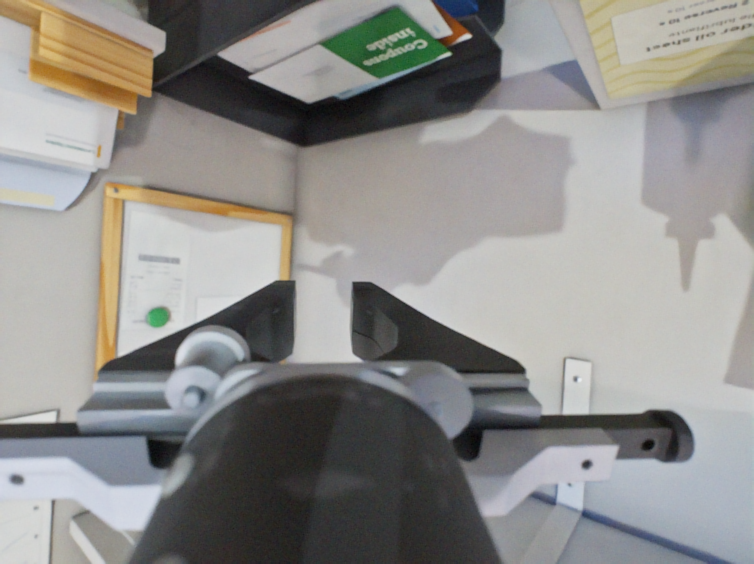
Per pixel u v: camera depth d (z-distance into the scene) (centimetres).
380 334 14.5
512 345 47.0
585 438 9.3
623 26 28.0
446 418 8.1
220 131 60.0
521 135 47.0
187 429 9.0
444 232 52.9
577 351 42.7
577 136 43.3
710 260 36.2
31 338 44.0
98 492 7.7
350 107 60.5
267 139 66.6
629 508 39.5
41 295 44.5
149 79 38.6
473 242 50.4
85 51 34.5
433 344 11.9
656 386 38.4
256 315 13.5
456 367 10.6
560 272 44.0
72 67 33.9
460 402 8.0
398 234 57.5
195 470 5.6
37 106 36.6
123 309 50.2
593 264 42.0
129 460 8.0
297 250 70.7
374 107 57.6
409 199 56.5
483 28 42.3
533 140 46.2
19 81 35.2
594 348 41.8
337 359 64.1
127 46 37.0
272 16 32.7
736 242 35.2
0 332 42.0
